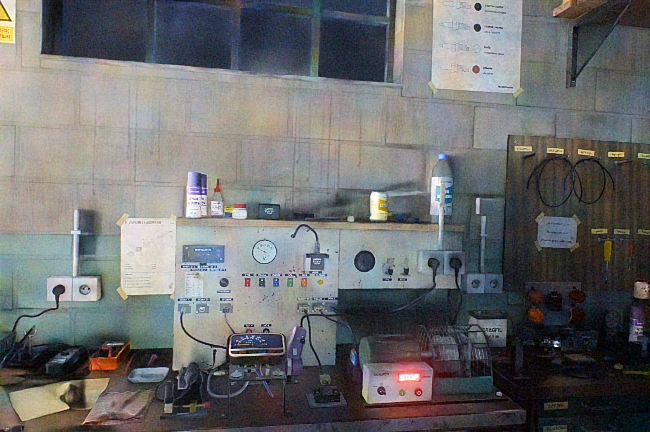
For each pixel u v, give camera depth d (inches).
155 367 60.32
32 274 64.77
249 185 69.94
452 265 63.55
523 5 77.38
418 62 74.28
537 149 77.94
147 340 67.91
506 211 77.24
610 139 81.29
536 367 62.97
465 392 54.24
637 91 81.97
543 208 78.50
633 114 81.99
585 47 79.77
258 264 60.93
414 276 65.02
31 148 64.24
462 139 76.09
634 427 60.47
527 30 77.62
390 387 50.91
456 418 49.83
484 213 75.86
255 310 61.04
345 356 67.04
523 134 78.13
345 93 72.29
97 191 65.98
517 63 77.41
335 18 76.14
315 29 75.34
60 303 65.57
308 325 58.46
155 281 67.65
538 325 74.33
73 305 65.90
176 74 67.46
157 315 68.08
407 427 48.82
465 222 76.69
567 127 79.61
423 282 65.29
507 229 77.38
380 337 55.81
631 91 81.74
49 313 65.36
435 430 50.45
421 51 74.38
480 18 75.82
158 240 67.50
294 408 49.87
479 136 76.62
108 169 66.20
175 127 67.72
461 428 51.01
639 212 82.05
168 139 67.57
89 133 65.58
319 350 62.81
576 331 71.49
